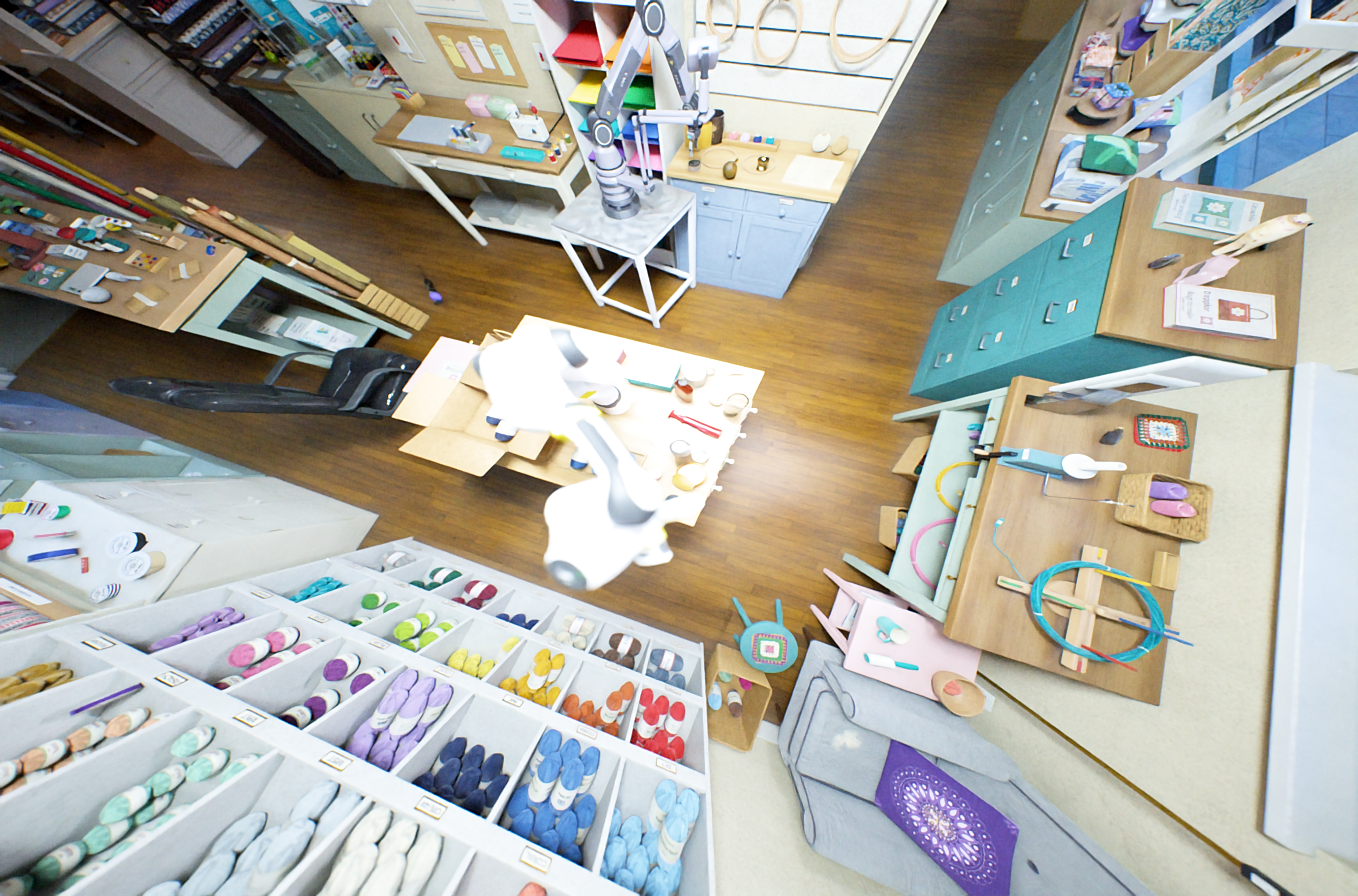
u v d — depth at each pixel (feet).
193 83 8.067
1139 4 5.931
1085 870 2.543
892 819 3.458
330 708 3.267
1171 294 3.181
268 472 6.706
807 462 5.999
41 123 10.434
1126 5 5.948
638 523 1.139
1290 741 2.209
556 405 1.237
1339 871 1.977
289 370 7.320
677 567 5.689
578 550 1.124
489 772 2.975
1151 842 2.601
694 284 6.977
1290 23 6.212
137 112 7.941
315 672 3.352
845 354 6.493
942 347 5.824
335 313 7.644
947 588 3.452
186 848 1.998
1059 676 3.557
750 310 6.898
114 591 3.788
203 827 2.042
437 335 7.286
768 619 5.384
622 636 5.036
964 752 3.259
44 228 4.450
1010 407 3.620
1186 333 3.124
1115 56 5.650
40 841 1.976
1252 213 3.281
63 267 4.508
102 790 2.147
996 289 5.125
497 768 3.026
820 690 4.007
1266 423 3.005
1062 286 3.957
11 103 10.541
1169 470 3.323
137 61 7.360
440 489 6.355
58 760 2.382
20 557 4.028
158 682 2.539
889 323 6.600
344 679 3.451
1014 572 3.185
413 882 1.992
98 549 3.983
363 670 3.461
